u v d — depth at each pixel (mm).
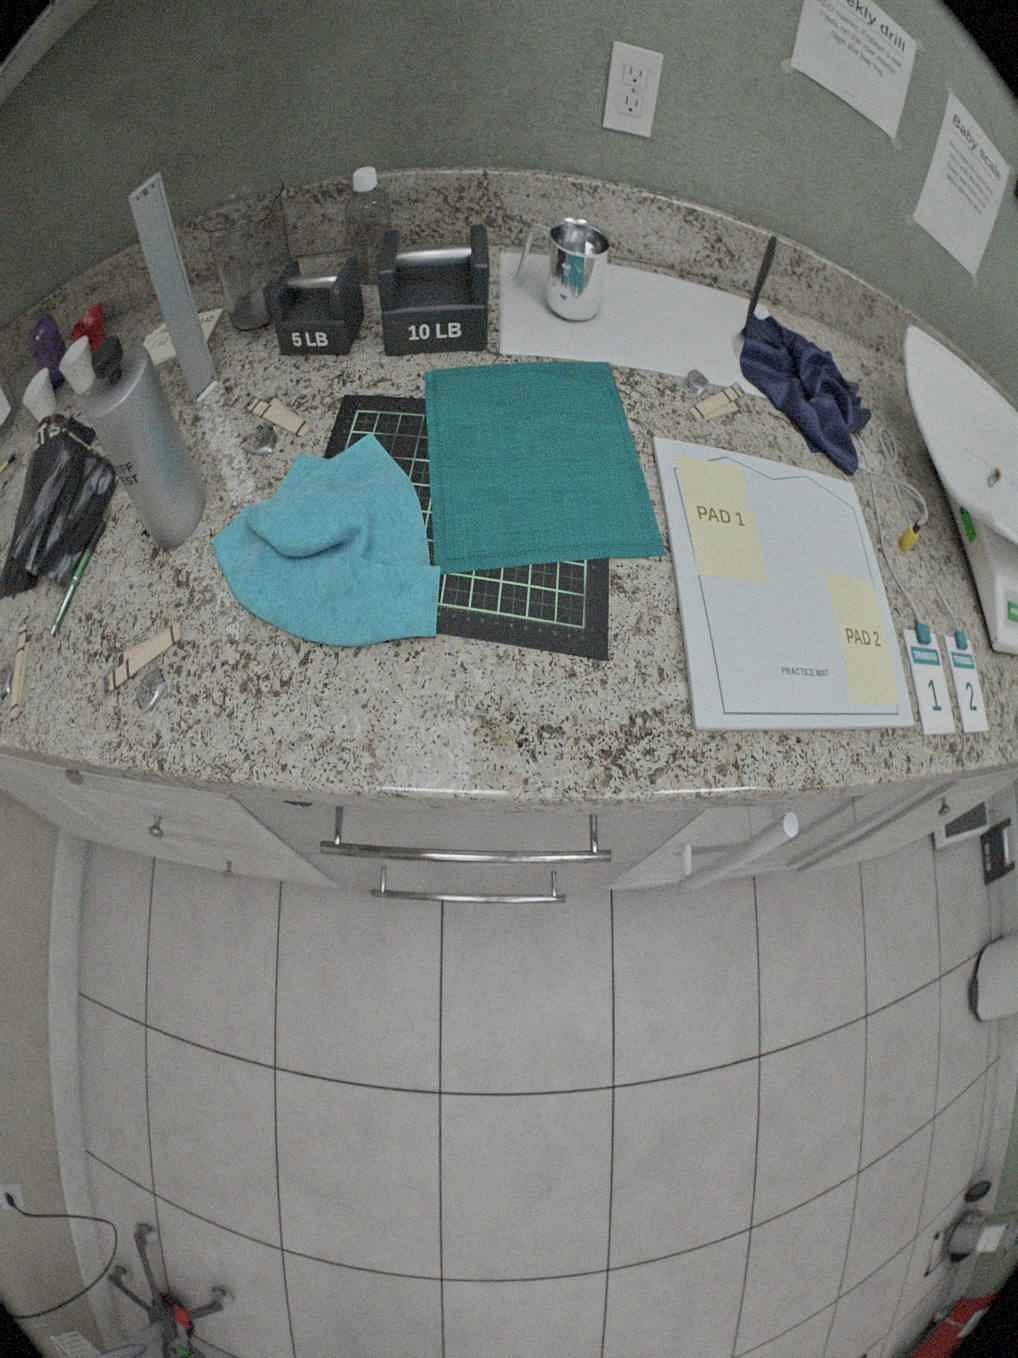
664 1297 892
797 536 504
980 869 1276
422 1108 1081
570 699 439
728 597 471
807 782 422
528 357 576
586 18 400
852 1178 961
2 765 614
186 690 425
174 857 1063
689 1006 1178
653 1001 1184
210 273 642
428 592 457
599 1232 976
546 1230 980
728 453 535
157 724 413
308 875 1024
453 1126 1069
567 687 442
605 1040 1151
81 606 449
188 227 566
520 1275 932
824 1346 709
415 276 546
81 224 489
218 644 441
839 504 528
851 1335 694
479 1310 889
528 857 580
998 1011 955
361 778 410
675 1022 1165
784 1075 1103
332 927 1213
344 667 440
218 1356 703
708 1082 1110
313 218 608
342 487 481
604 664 451
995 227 366
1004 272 424
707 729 430
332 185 572
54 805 810
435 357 571
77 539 458
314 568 461
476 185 592
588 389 561
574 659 451
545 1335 861
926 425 514
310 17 372
